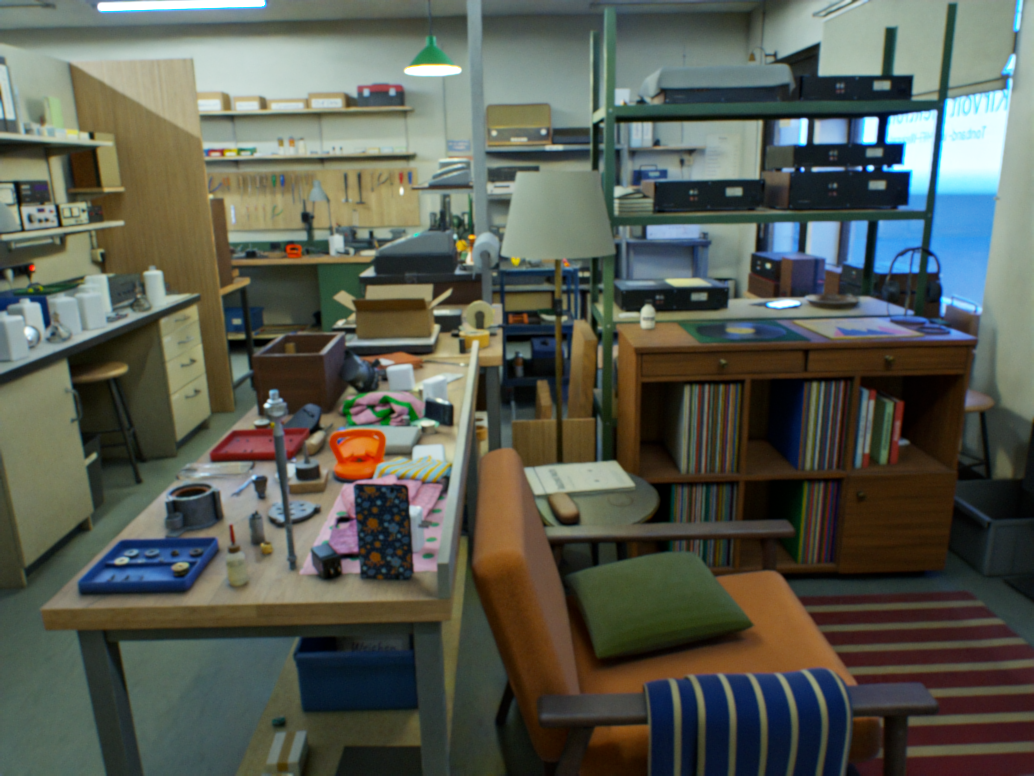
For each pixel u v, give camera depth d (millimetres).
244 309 5268
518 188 2454
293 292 7024
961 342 2487
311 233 6600
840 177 2842
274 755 1705
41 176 4078
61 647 2449
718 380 2596
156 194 4561
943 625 2451
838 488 2663
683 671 1566
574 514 2031
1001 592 2642
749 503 3044
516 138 6326
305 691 1898
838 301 3169
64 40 6431
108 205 4573
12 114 3351
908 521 2647
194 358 4378
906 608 2548
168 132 4471
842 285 3872
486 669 2300
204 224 4612
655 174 6569
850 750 1387
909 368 2517
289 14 6180
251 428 1984
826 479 2659
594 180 2430
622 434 2823
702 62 6568
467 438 1786
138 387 4038
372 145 6700
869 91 2811
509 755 1954
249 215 6816
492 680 2249
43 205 3606
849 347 2485
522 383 4909
